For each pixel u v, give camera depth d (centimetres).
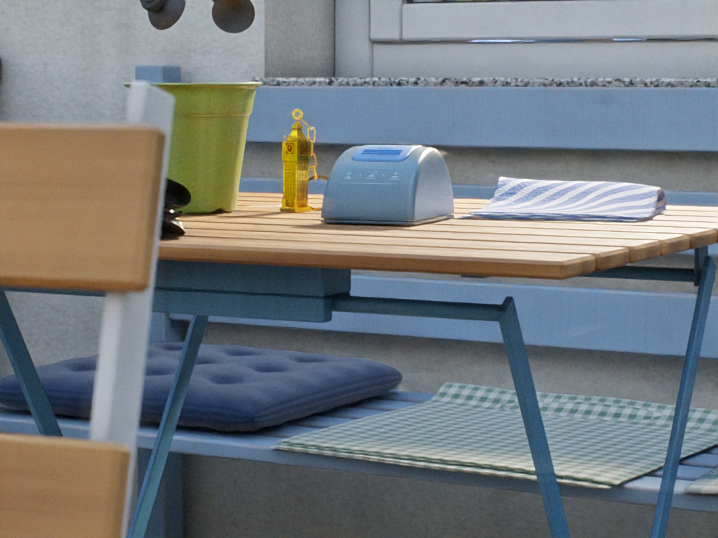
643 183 259.9
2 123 61.3
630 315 255.0
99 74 301.8
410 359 279.2
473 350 274.2
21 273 60.0
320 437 229.7
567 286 266.4
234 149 169.8
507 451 222.4
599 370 265.1
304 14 296.3
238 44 289.1
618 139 253.9
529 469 210.6
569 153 264.8
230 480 295.9
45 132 60.5
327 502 287.8
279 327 281.7
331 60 303.9
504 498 273.7
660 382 261.0
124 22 298.8
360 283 274.4
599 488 205.0
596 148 255.6
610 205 167.6
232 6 183.4
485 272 128.0
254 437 234.1
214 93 166.9
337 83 276.9
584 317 258.2
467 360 274.8
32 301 311.7
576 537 268.8
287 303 143.2
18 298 313.1
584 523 268.0
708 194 248.6
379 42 300.6
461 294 266.8
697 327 168.0
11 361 161.3
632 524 264.6
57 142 60.2
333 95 274.1
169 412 186.2
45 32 306.2
